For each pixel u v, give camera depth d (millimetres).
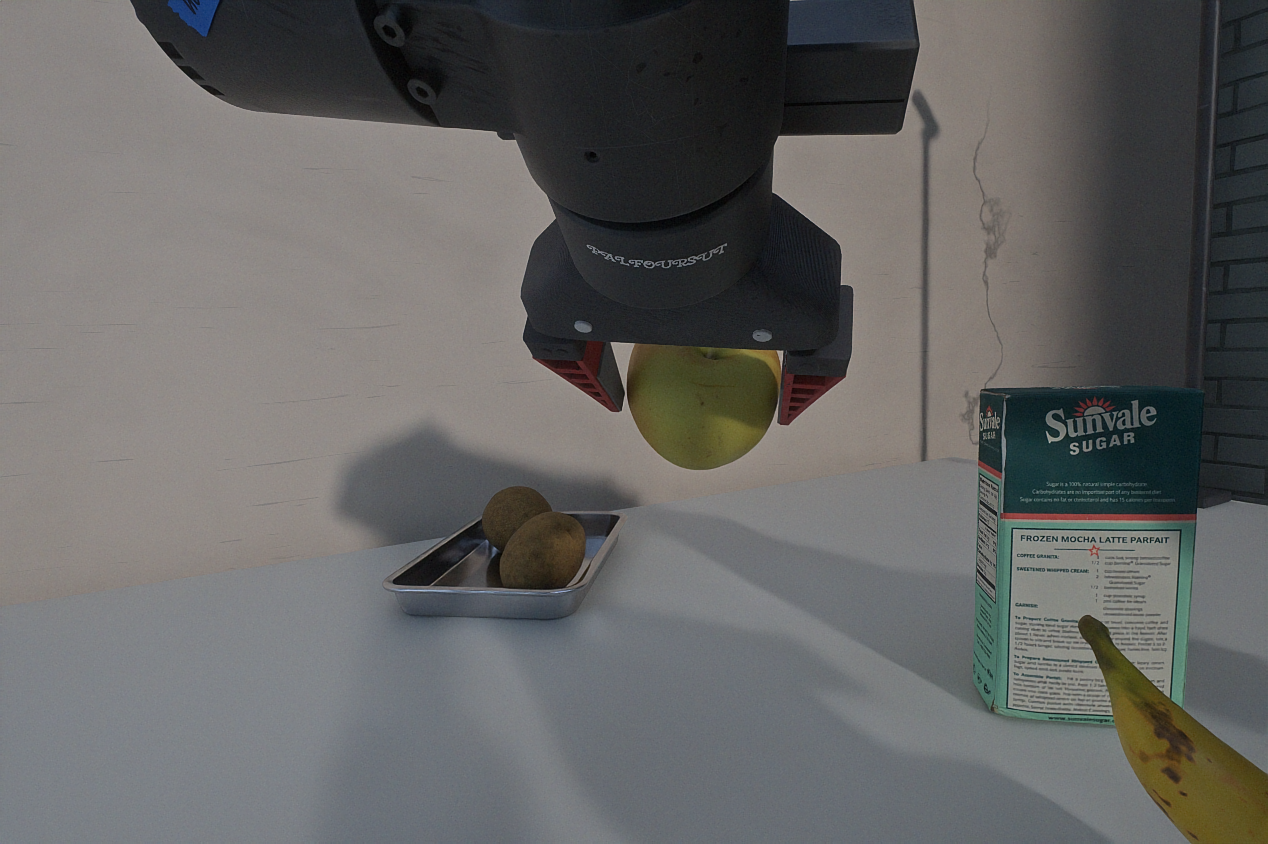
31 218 595
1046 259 1208
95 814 300
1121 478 319
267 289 680
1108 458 320
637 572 596
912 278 1068
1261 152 1586
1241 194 1629
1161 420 313
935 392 1112
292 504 707
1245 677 375
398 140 721
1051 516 326
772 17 108
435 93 119
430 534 772
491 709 378
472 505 791
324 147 691
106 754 347
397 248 730
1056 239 1216
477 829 282
